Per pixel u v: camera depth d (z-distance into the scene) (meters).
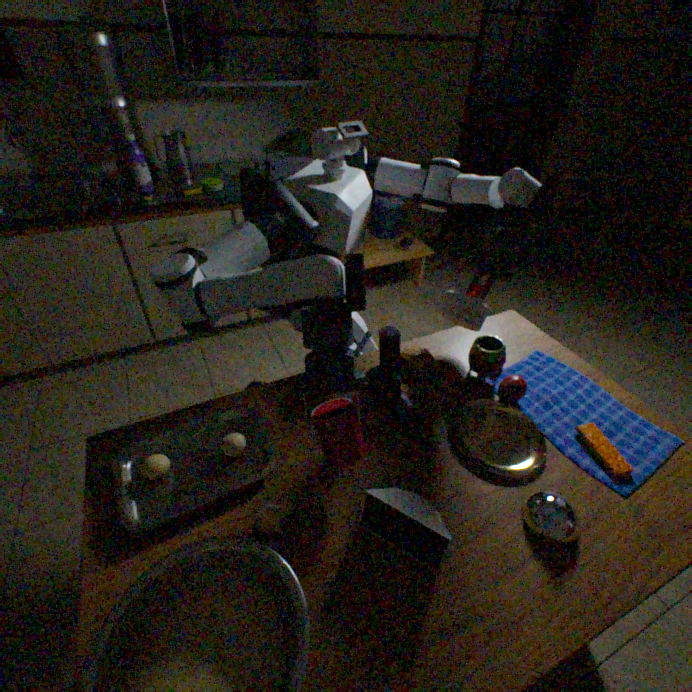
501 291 2.950
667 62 3.491
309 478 0.762
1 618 1.277
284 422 0.867
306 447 0.817
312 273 0.604
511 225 0.890
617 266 3.321
